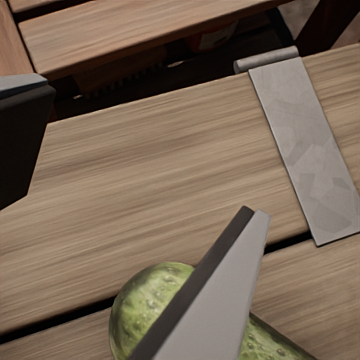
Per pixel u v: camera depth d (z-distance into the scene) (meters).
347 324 0.271
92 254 0.264
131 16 0.417
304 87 0.303
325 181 0.289
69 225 0.267
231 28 0.742
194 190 0.280
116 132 0.283
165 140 0.286
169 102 0.292
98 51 0.405
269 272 0.273
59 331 0.252
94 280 0.261
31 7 0.409
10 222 0.263
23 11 0.409
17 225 0.263
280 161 0.291
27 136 0.074
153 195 0.276
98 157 0.278
